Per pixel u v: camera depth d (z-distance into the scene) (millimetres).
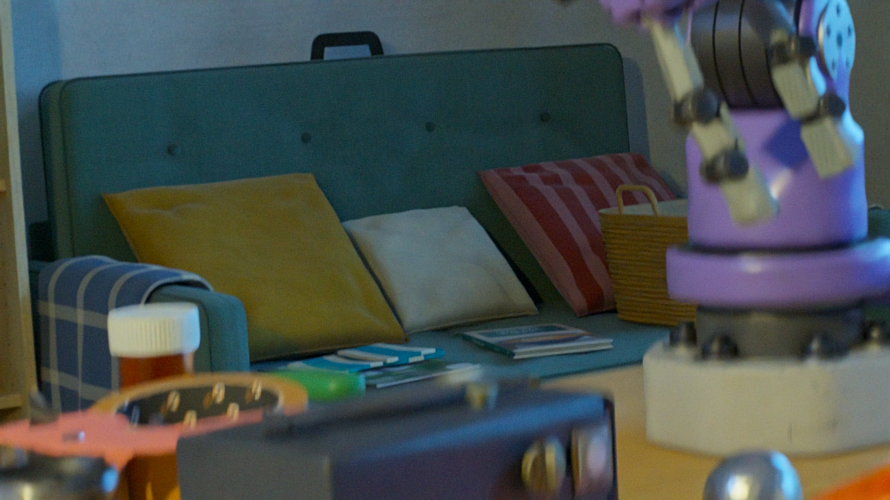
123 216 3545
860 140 1117
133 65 3840
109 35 3811
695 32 1114
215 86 3705
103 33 3804
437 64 3953
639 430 1178
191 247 3488
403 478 660
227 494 677
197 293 3055
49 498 685
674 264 1128
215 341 2998
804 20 1088
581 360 3355
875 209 3743
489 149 4005
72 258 3414
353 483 646
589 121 4133
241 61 3959
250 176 3734
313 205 3695
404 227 3812
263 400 991
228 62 3944
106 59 3811
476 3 4233
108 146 3593
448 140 3962
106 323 3209
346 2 4072
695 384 1098
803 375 1076
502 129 4027
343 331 3503
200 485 687
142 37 3847
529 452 697
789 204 1094
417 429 677
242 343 3019
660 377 1125
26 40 3725
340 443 661
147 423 993
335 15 4061
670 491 1025
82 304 3273
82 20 3781
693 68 832
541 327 3572
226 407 1003
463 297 3723
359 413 710
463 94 3975
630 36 4445
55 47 3756
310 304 3488
